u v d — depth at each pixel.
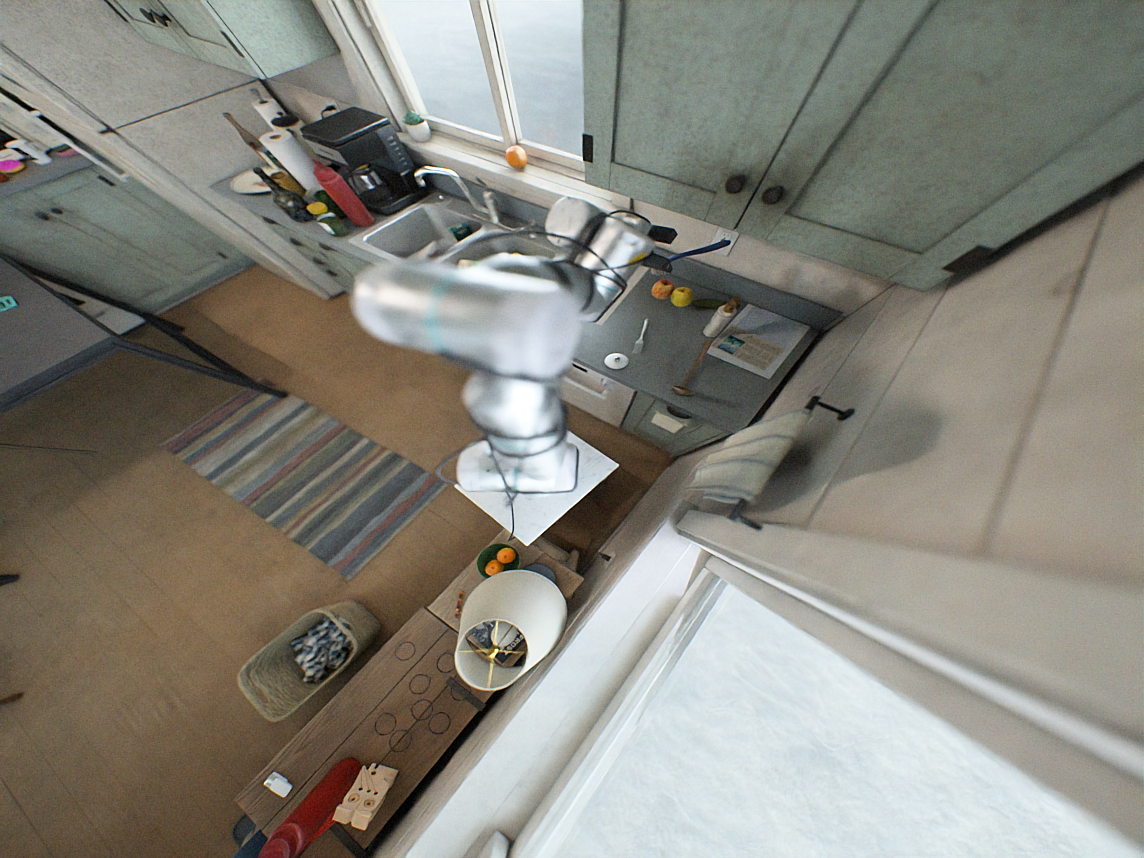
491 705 1.081
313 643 1.379
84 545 1.661
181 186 1.490
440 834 0.590
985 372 0.356
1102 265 0.334
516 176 1.172
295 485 1.778
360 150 1.189
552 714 0.661
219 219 1.654
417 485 1.768
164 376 2.110
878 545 0.282
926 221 0.511
